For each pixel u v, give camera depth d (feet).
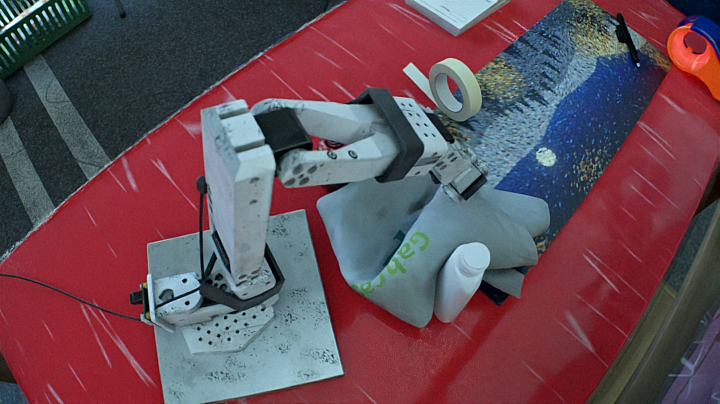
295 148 0.805
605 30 2.208
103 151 4.609
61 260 1.562
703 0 2.357
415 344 1.469
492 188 1.733
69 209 1.664
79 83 5.080
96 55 5.302
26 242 1.591
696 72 2.028
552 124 1.886
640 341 2.818
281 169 0.795
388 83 1.970
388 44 2.082
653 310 2.920
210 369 1.356
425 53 2.061
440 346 1.467
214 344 1.346
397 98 1.062
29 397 1.316
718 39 1.872
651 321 2.883
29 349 1.395
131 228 1.634
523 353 1.454
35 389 1.331
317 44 2.075
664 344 1.391
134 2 5.787
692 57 2.085
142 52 5.298
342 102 1.916
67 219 1.643
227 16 5.582
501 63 2.040
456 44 2.097
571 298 1.542
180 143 1.812
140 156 1.783
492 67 2.026
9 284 1.503
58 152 4.605
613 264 1.602
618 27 2.184
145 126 4.764
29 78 5.153
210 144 0.798
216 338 1.355
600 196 1.737
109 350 1.421
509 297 1.545
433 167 1.117
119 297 1.510
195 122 1.861
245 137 0.750
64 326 1.447
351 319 1.505
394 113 0.984
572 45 2.129
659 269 1.593
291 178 0.803
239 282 1.072
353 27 2.132
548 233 1.651
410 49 2.070
